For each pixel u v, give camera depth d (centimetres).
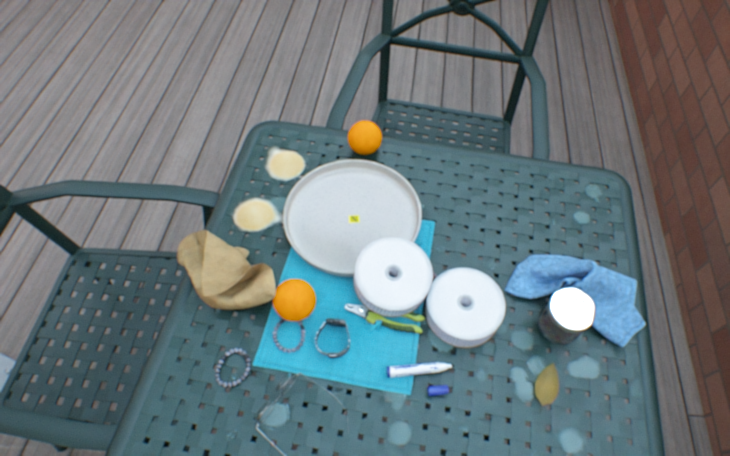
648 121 209.8
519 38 251.4
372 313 86.5
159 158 201.6
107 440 82.1
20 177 194.6
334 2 265.1
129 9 258.4
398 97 224.6
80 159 200.5
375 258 86.2
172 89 224.5
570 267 87.0
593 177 107.0
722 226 152.0
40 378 110.1
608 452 76.3
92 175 195.9
